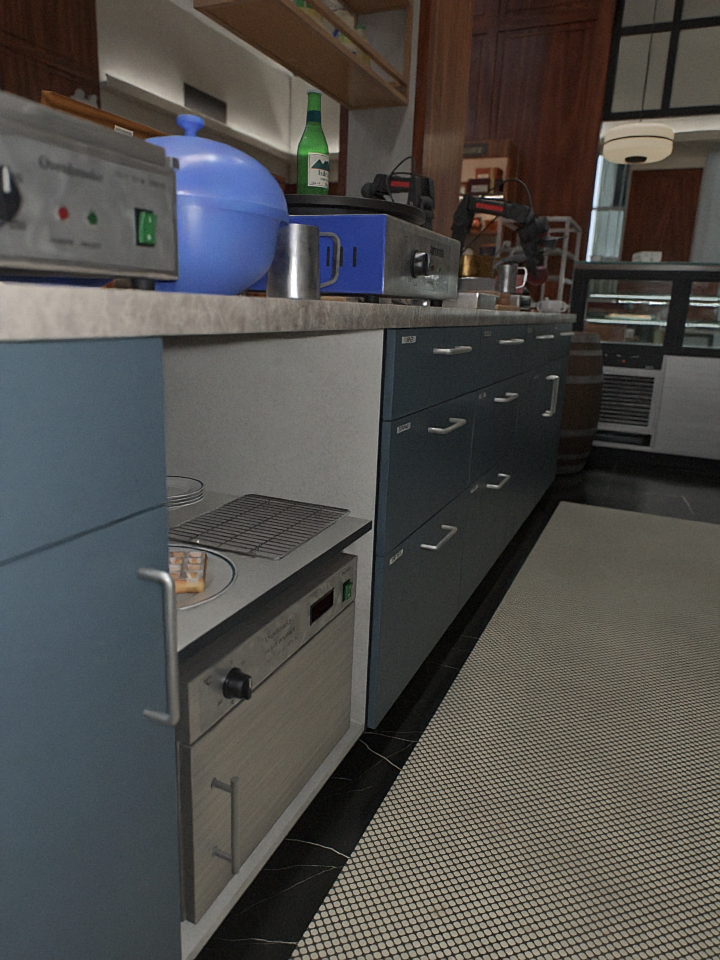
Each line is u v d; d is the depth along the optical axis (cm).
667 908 111.6
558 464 407.8
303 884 114.0
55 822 60.5
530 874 117.2
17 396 50.9
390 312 113.3
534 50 496.2
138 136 134.1
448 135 322.8
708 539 301.1
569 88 491.8
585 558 271.1
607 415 452.8
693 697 174.4
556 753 149.9
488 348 184.8
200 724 85.0
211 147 77.8
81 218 59.9
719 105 458.4
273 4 200.7
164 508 68.4
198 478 144.4
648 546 288.6
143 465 64.6
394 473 129.5
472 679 178.6
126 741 67.9
